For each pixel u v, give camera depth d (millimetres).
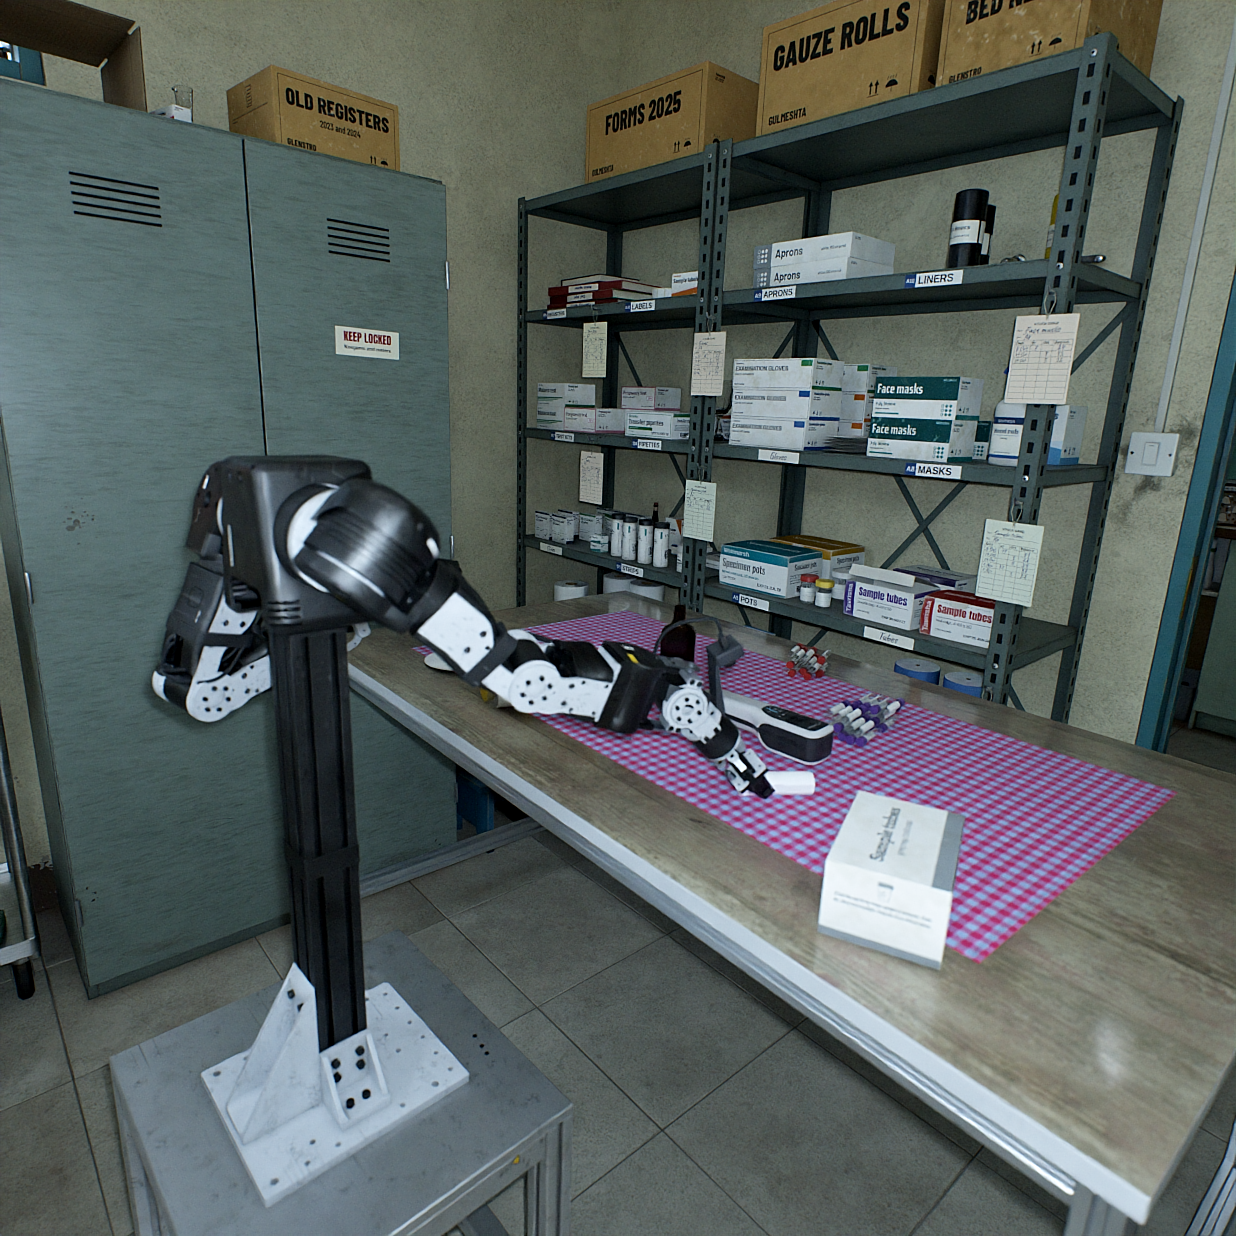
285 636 819
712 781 1108
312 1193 860
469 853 2017
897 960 761
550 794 1056
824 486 2263
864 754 1216
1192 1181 1430
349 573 671
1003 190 1801
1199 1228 1123
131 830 1712
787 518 2335
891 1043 681
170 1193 855
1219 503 1625
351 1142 910
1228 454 1595
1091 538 1751
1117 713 1773
